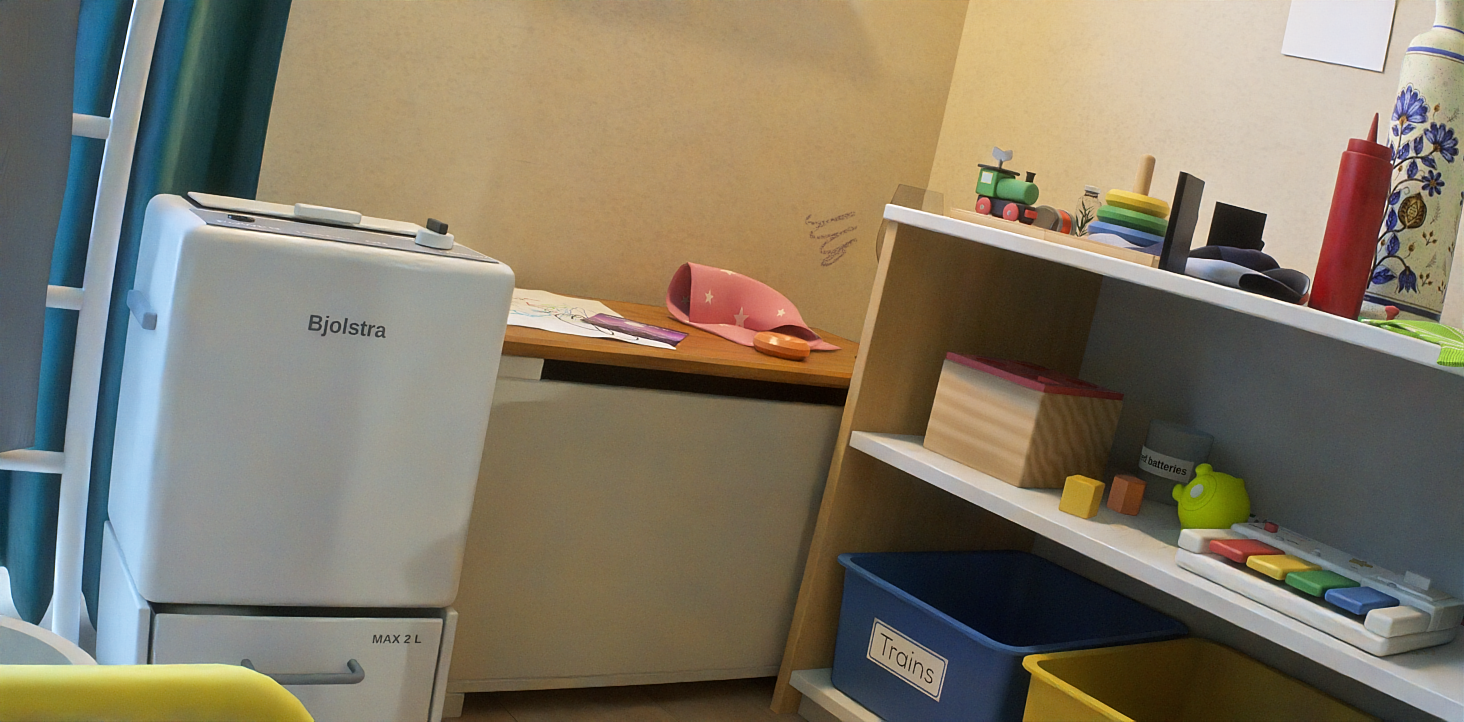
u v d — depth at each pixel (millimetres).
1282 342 1429
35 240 907
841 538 1508
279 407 1024
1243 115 1530
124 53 928
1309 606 1017
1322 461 1370
